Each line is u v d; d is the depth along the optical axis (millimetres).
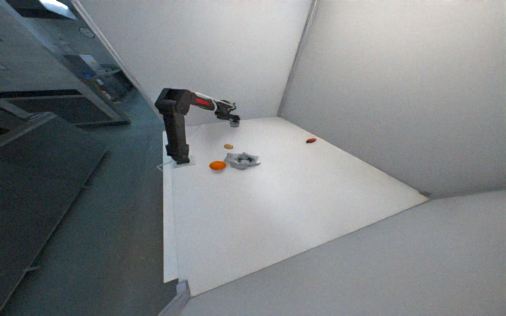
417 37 384
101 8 436
